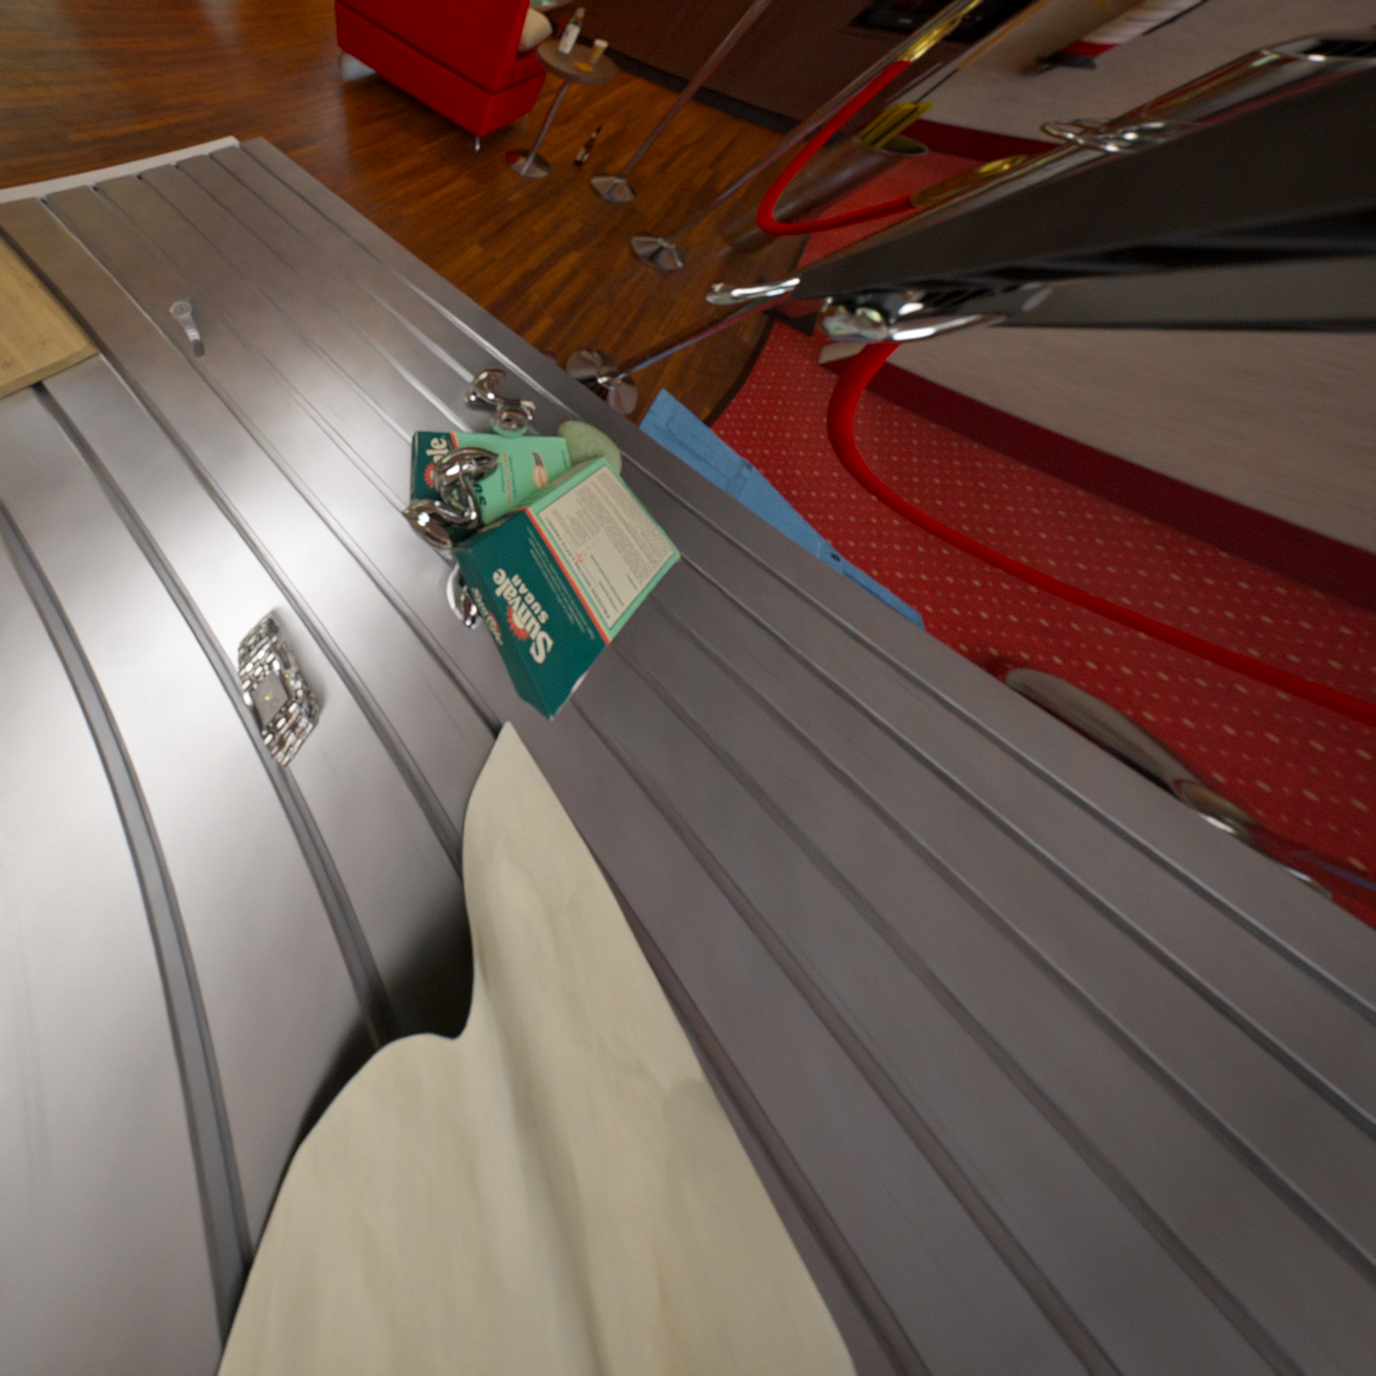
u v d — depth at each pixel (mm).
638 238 1750
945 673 322
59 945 199
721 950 229
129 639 246
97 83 1765
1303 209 74
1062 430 1258
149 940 201
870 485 830
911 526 1153
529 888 220
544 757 247
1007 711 317
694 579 322
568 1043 207
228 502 305
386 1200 181
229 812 218
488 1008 185
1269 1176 255
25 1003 194
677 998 227
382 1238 181
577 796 242
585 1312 182
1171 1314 224
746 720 278
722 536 355
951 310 131
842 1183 213
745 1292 181
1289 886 302
